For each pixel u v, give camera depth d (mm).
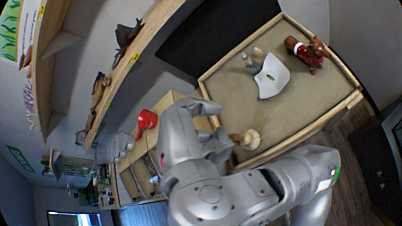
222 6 462
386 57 297
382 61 347
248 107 574
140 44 357
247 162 498
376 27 268
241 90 612
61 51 408
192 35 544
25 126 560
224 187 105
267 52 562
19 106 424
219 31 561
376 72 450
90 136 652
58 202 2195
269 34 570
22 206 786
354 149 674
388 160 243
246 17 525
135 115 1000
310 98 418
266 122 509
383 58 327
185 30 515
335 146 854
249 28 579
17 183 854
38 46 196
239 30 579
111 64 600
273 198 98
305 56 390
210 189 96
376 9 195
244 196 101
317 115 392
